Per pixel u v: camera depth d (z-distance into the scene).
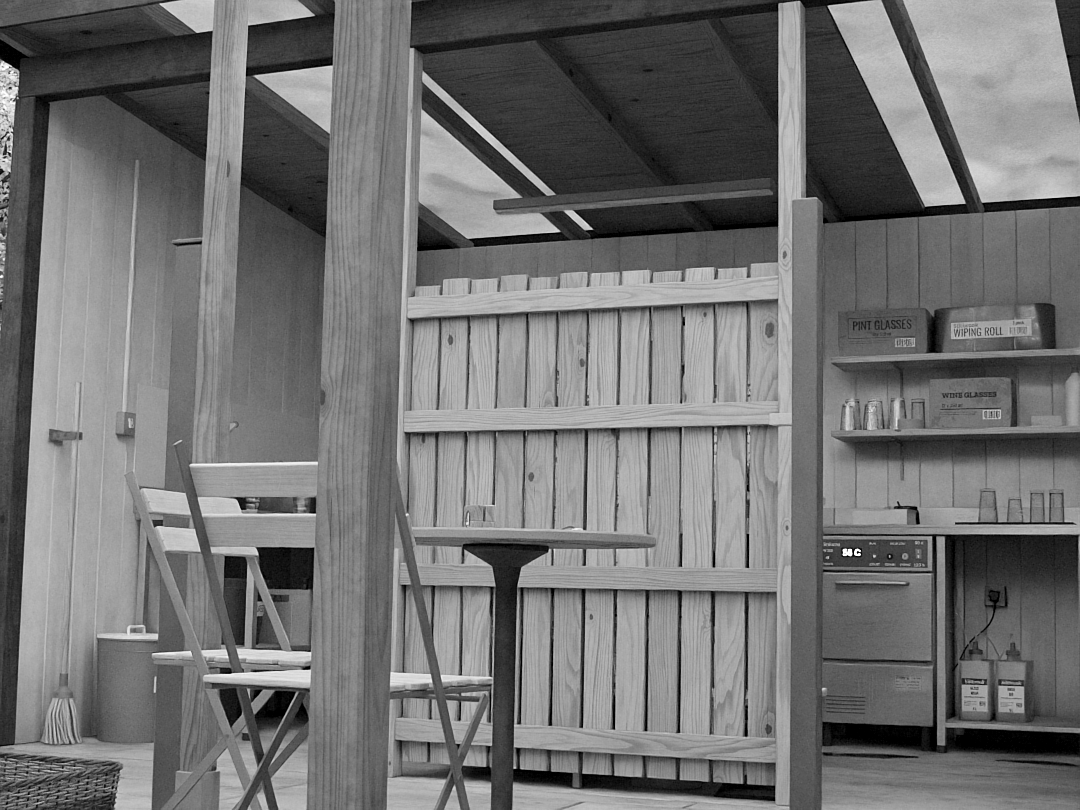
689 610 4.862
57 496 6.102
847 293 7.218
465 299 5.237
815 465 3.507
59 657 6.086
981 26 5.546
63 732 5.882
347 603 1.737
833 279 7.250
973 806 4.689
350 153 1.799
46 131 6.077
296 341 7.748
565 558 5.037
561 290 5.108
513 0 5.269
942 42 5.688
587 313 5.111
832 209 7.197
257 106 6.617
